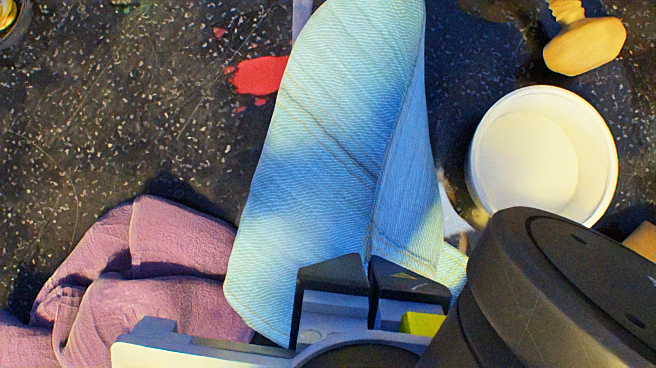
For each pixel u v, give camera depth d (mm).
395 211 279
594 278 62
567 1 312
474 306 65
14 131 356
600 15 349
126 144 354
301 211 314
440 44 351
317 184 320
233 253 312
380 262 238
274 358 167
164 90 354
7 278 352
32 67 358
